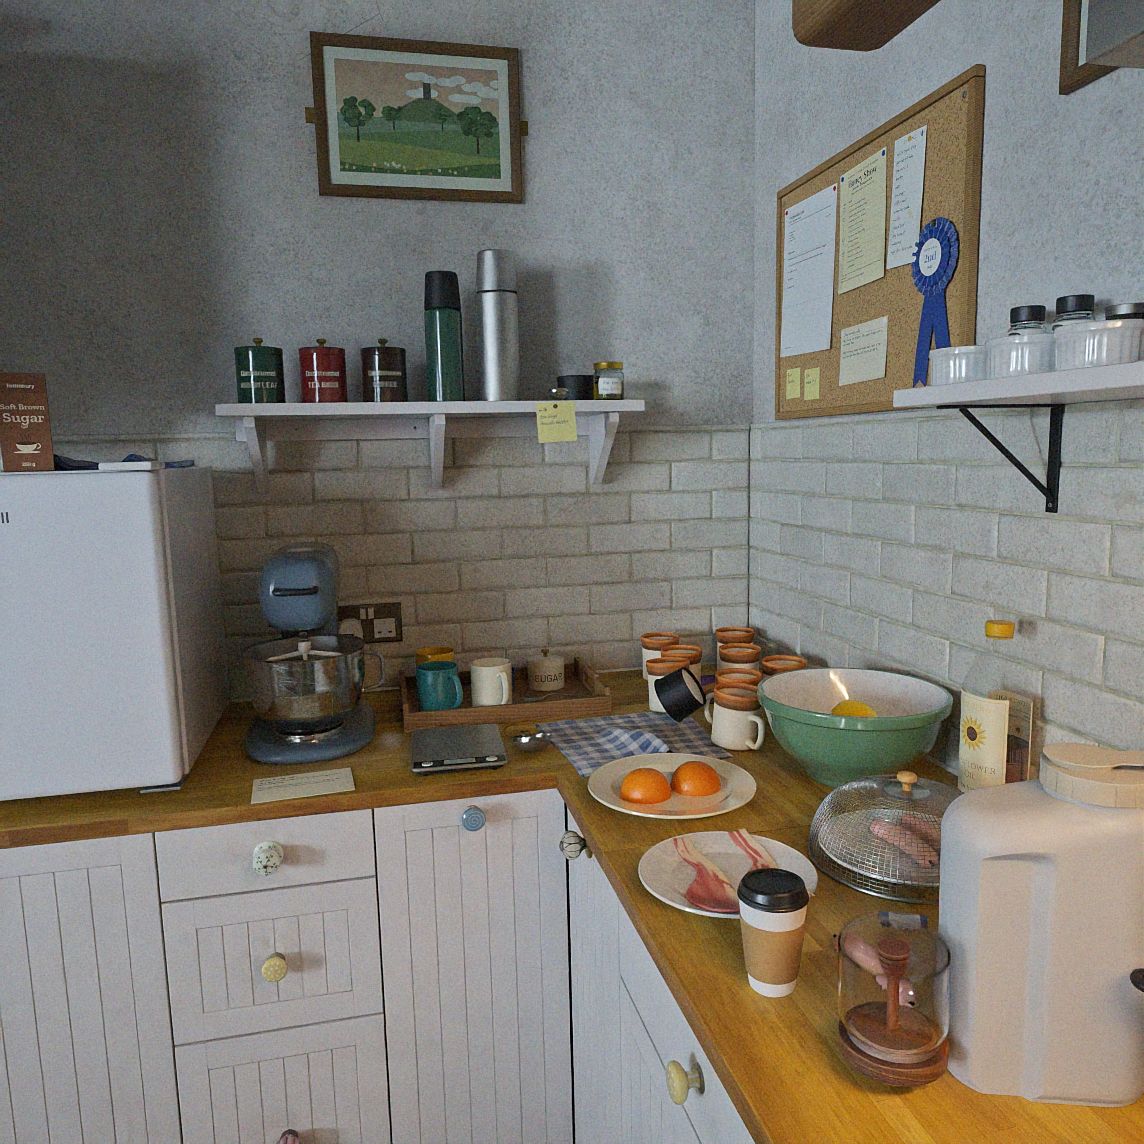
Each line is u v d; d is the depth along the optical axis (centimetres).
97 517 126.2
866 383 156.0
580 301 193.8
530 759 148.2
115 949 131.7
